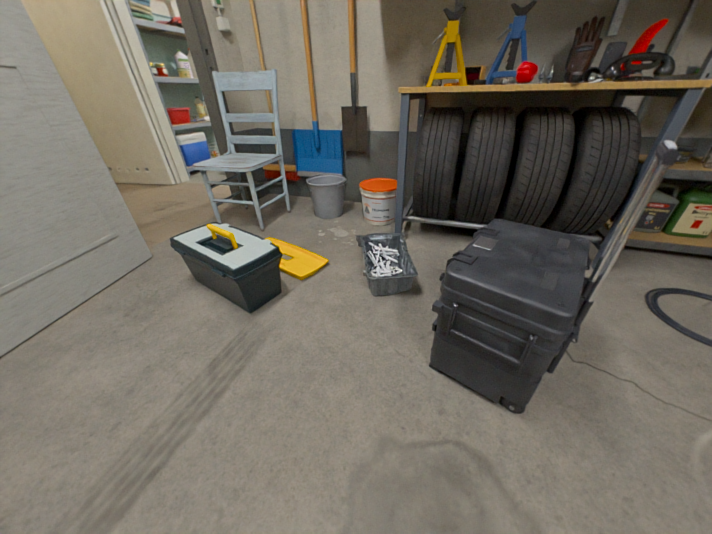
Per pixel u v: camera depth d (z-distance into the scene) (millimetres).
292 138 2074
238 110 2010
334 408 783
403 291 1238
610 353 930
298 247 1559
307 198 2364
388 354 942
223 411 781
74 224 1151
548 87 1059
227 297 1186
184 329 1059
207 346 985
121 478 647
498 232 857
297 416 766
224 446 703
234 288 1068
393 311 1126
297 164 2188
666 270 1346
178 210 2166
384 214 1807
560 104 1532
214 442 712
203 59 1745
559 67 1456
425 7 1506
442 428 732
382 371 885
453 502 600
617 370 874
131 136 2559
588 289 753
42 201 1043
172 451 695
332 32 1705
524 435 714
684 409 763
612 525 564
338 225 1869
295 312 1131
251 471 655
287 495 615
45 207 1053
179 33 2913
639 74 1064
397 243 1497
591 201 1195
